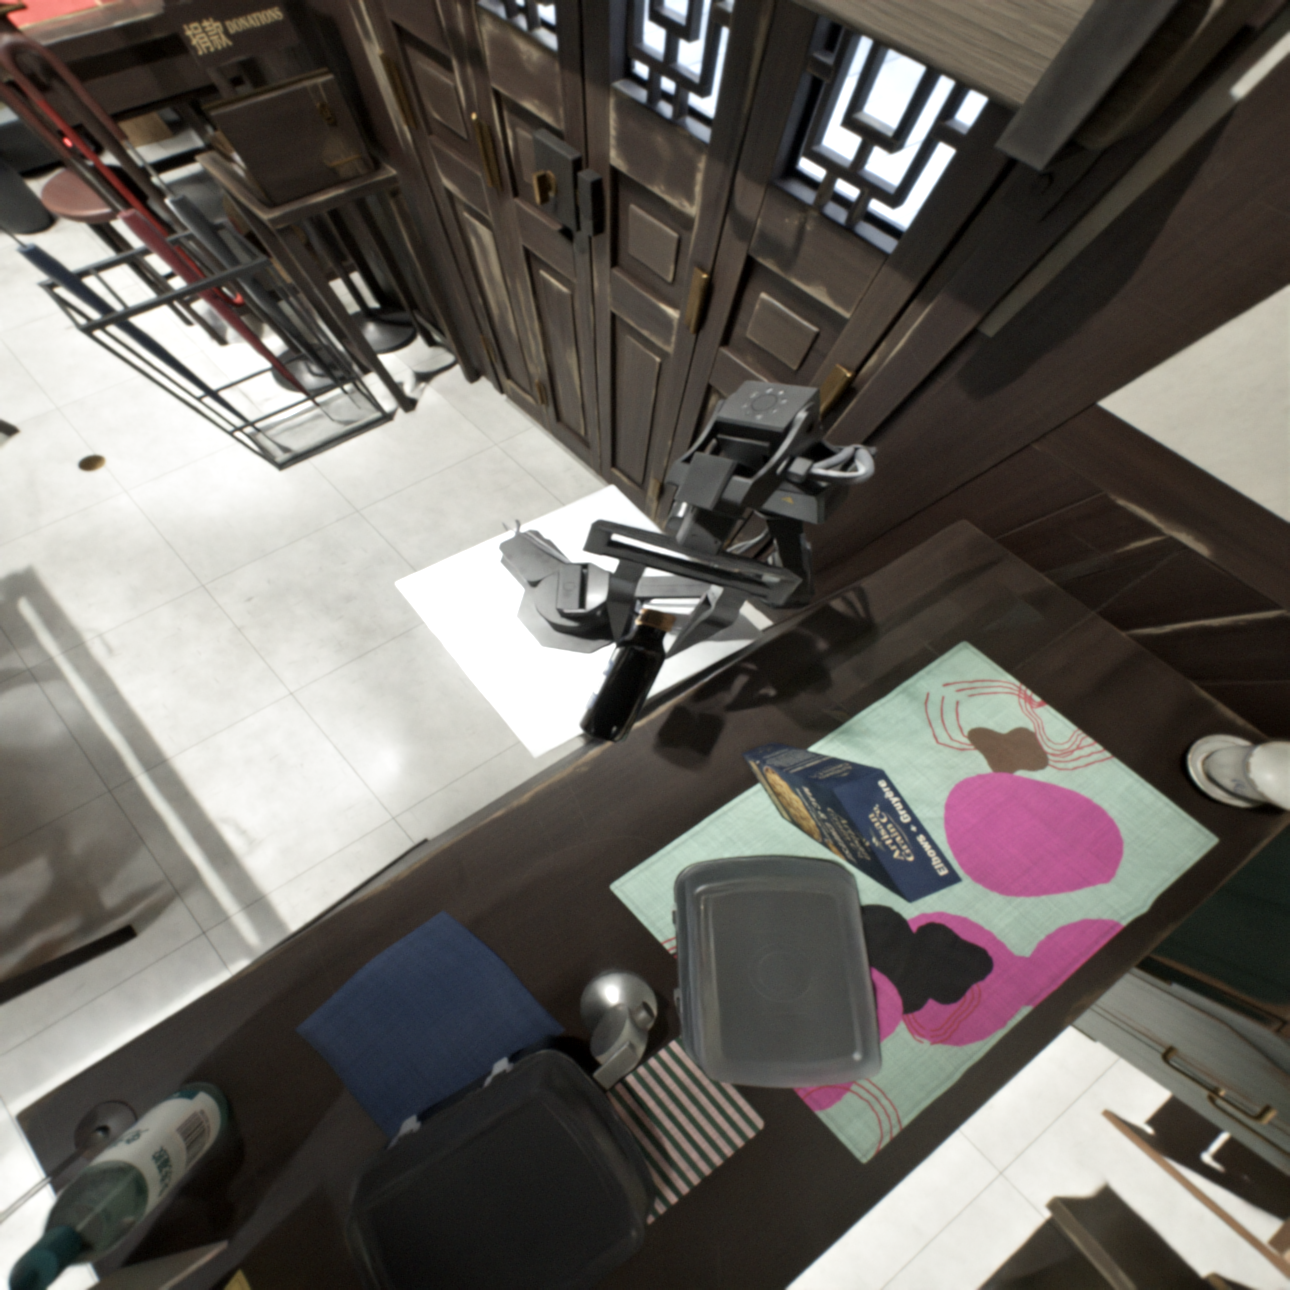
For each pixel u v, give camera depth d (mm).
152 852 1149
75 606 1338
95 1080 405
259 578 1371
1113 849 469
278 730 1240
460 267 1119
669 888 454
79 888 1123
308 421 1523
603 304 811
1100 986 435
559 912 448
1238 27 232
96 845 1152
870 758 493
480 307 1190
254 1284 368
